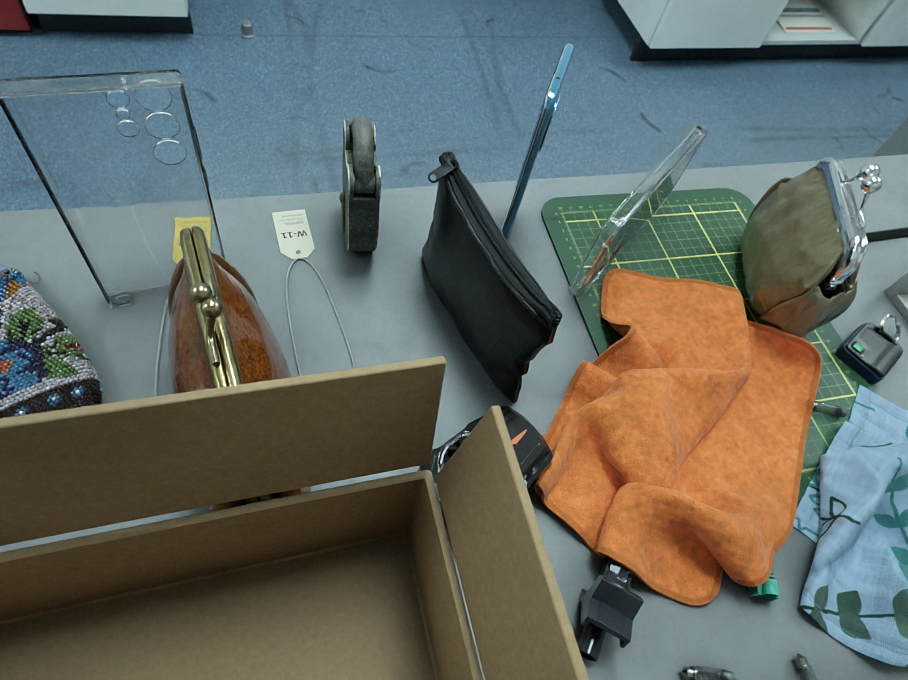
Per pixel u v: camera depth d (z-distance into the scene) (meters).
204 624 0.322
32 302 0.397
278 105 1.751
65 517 0.237
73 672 0.302
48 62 1.689
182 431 0.218
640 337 0.443
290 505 0.273
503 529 0.226
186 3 1.739
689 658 0.360
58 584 0.283
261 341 0.320
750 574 0.369
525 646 0.214
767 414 0.456
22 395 0.361
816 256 0.445
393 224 0.504
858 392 0.483
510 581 0.222
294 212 0.492
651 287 0.506
